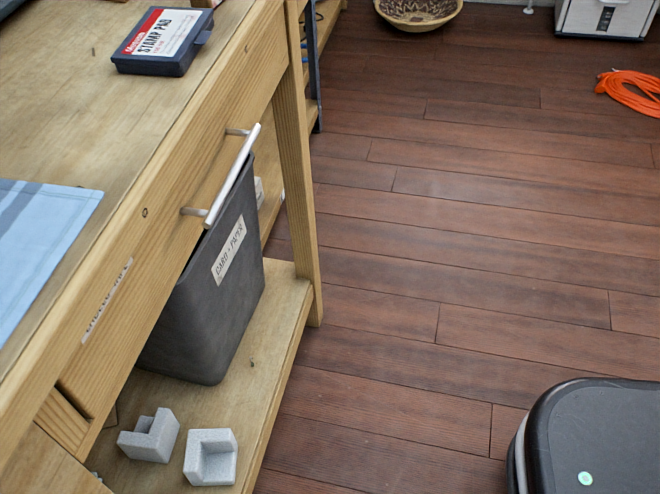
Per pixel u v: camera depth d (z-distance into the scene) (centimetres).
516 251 151.3
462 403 124.3
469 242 154.1
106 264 37.4
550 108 190.7
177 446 100.6
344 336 136.9
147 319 50.9
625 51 210.7
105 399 46.0
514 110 191.0
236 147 65.6
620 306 138.3
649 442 89.6
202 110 48.0
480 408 123.3
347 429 121.7
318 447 119.5
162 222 50.8
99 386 44.8
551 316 137.5
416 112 193.1
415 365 130.8
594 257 148.6
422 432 120.5
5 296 34.7
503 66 208.4
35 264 36.3
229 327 104.4
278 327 115.7
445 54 215.7
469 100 196.0
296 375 130.8
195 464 90.7
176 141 44.3
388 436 120.4
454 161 175.9
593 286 142.6
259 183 147.0
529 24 226.8
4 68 52.5
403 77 207.1
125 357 48.1
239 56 54.0
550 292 142.1
